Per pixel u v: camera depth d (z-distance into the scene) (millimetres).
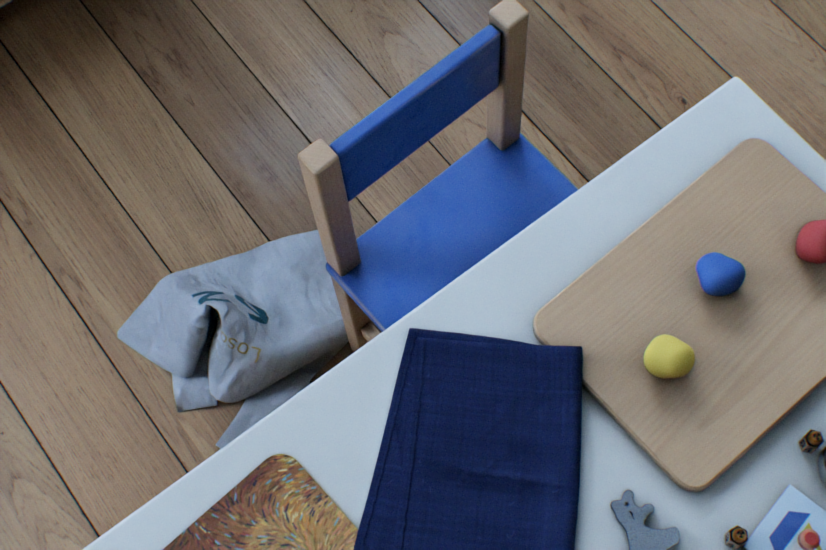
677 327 996
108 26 1833
